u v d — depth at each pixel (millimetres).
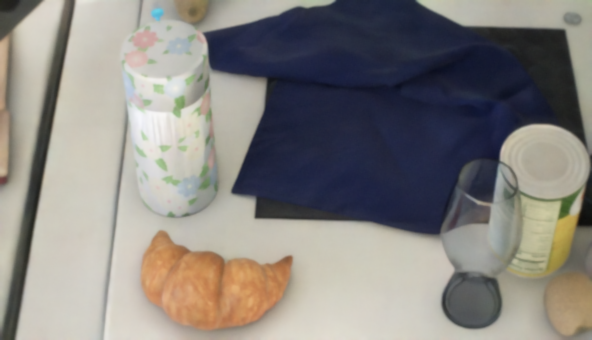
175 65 956
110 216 1071
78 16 1275
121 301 985
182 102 966
